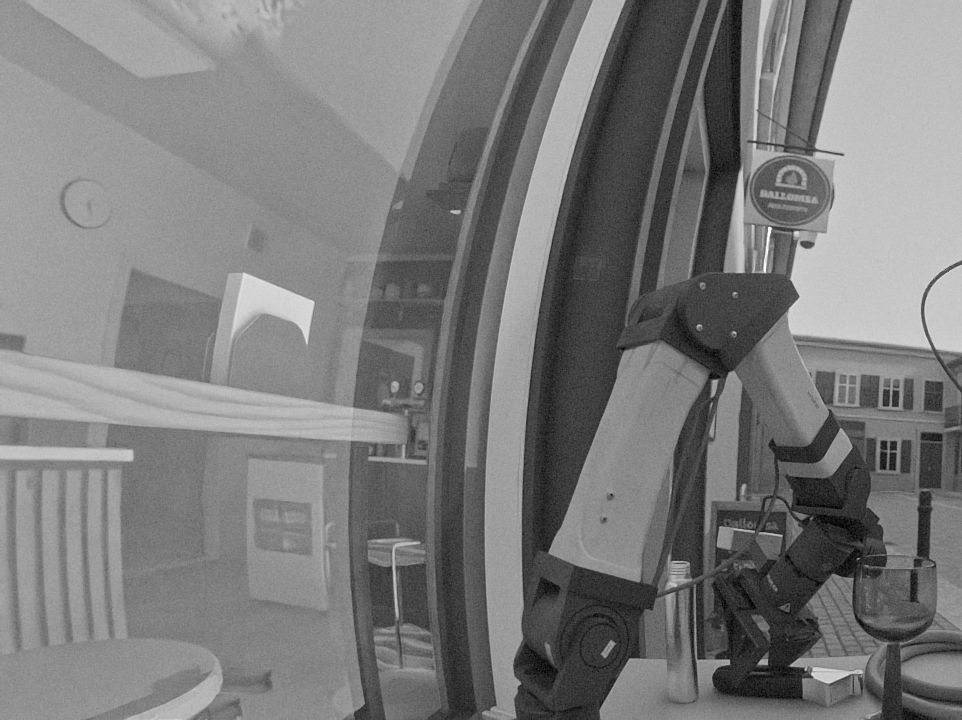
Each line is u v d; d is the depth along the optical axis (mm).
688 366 386
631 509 351
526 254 603
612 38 647
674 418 384
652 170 679
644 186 714
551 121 608
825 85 6782
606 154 691
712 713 501
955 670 691
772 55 3175
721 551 2731
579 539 317
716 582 555
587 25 618
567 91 614
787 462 552
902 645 727
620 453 344
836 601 3906
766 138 4136
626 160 703
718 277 392
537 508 632
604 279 694
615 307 700
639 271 703
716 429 3651
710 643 2572
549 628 292
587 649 298
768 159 2856
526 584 606
